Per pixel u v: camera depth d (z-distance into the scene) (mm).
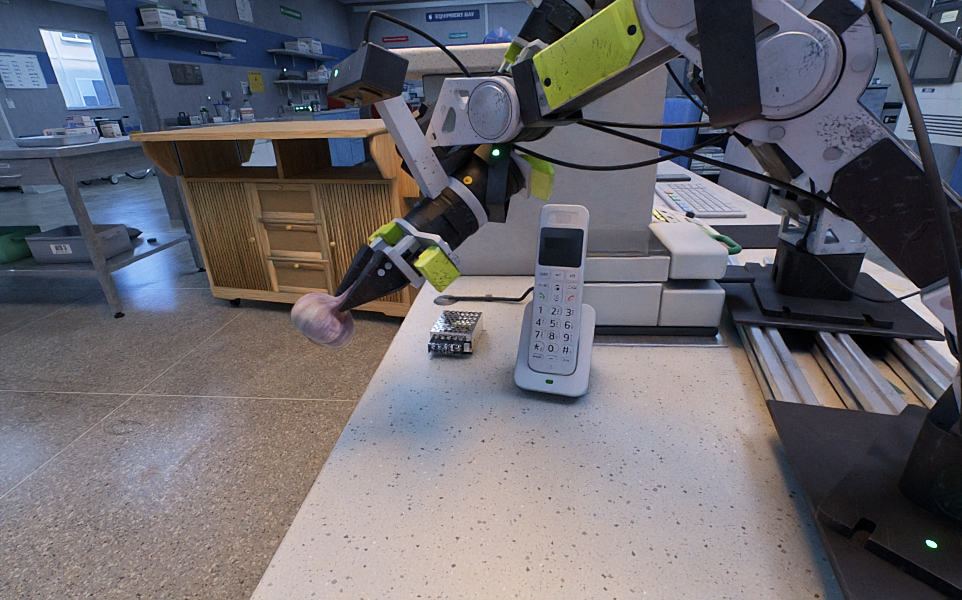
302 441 1588
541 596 306
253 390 1881
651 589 307
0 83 6186
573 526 354
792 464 353
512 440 443
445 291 786
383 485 398
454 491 389
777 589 304
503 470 409
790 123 274
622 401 492
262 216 2305
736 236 988
